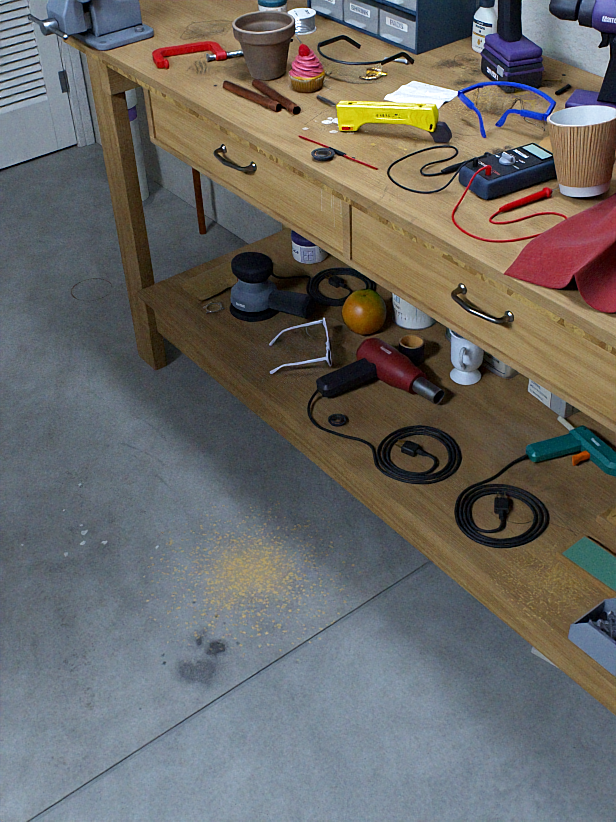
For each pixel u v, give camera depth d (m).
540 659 2.019
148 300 2.566
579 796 1.797
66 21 2.072
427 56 2.021
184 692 1.991
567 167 1.527
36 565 2.256
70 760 1.888
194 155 2.076
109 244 3.293
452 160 1.680
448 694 1.966
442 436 2.127
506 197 1.580
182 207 3.460
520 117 1.795
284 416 2.229
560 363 1.469
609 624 1.723
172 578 2.213
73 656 2.066
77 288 3.102
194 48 2.075
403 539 2.275
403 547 2.257
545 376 1.507
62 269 3.188
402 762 1.860
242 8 2.271
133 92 3.264
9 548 2.298
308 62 1.880
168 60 2.055
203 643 2.079
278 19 1.958
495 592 1.880
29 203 3.522
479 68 1.966
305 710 1.950
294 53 2.059
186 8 2.285
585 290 1.347
